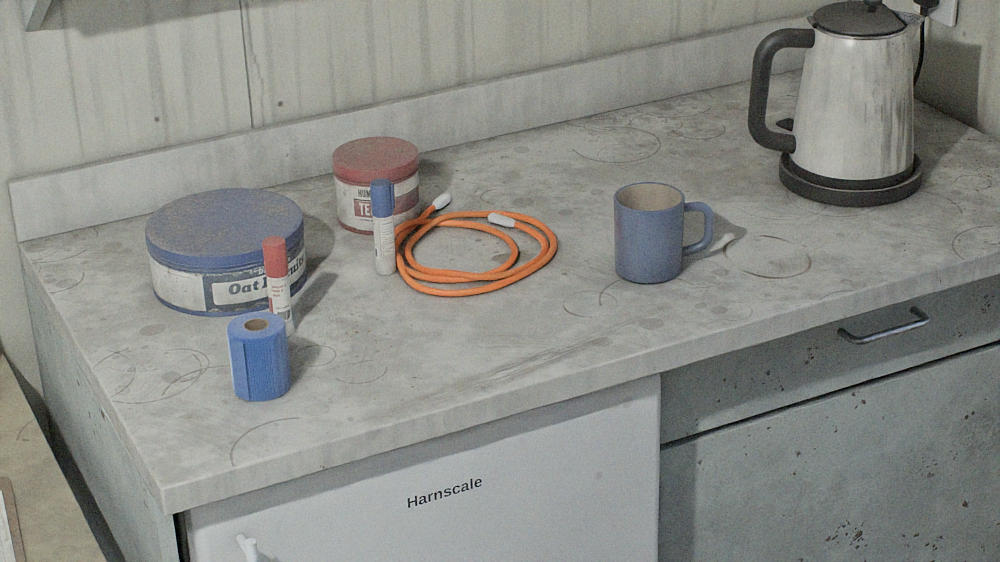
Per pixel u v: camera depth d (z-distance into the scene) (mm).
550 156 2363
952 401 2282
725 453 2137
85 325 1989
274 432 1781
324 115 2304
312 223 2204
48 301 2070
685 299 2001
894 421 2249
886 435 2253
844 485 2257
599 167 2327
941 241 2109
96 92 2162
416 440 1814
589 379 1884
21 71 2109
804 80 2203
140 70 2176
